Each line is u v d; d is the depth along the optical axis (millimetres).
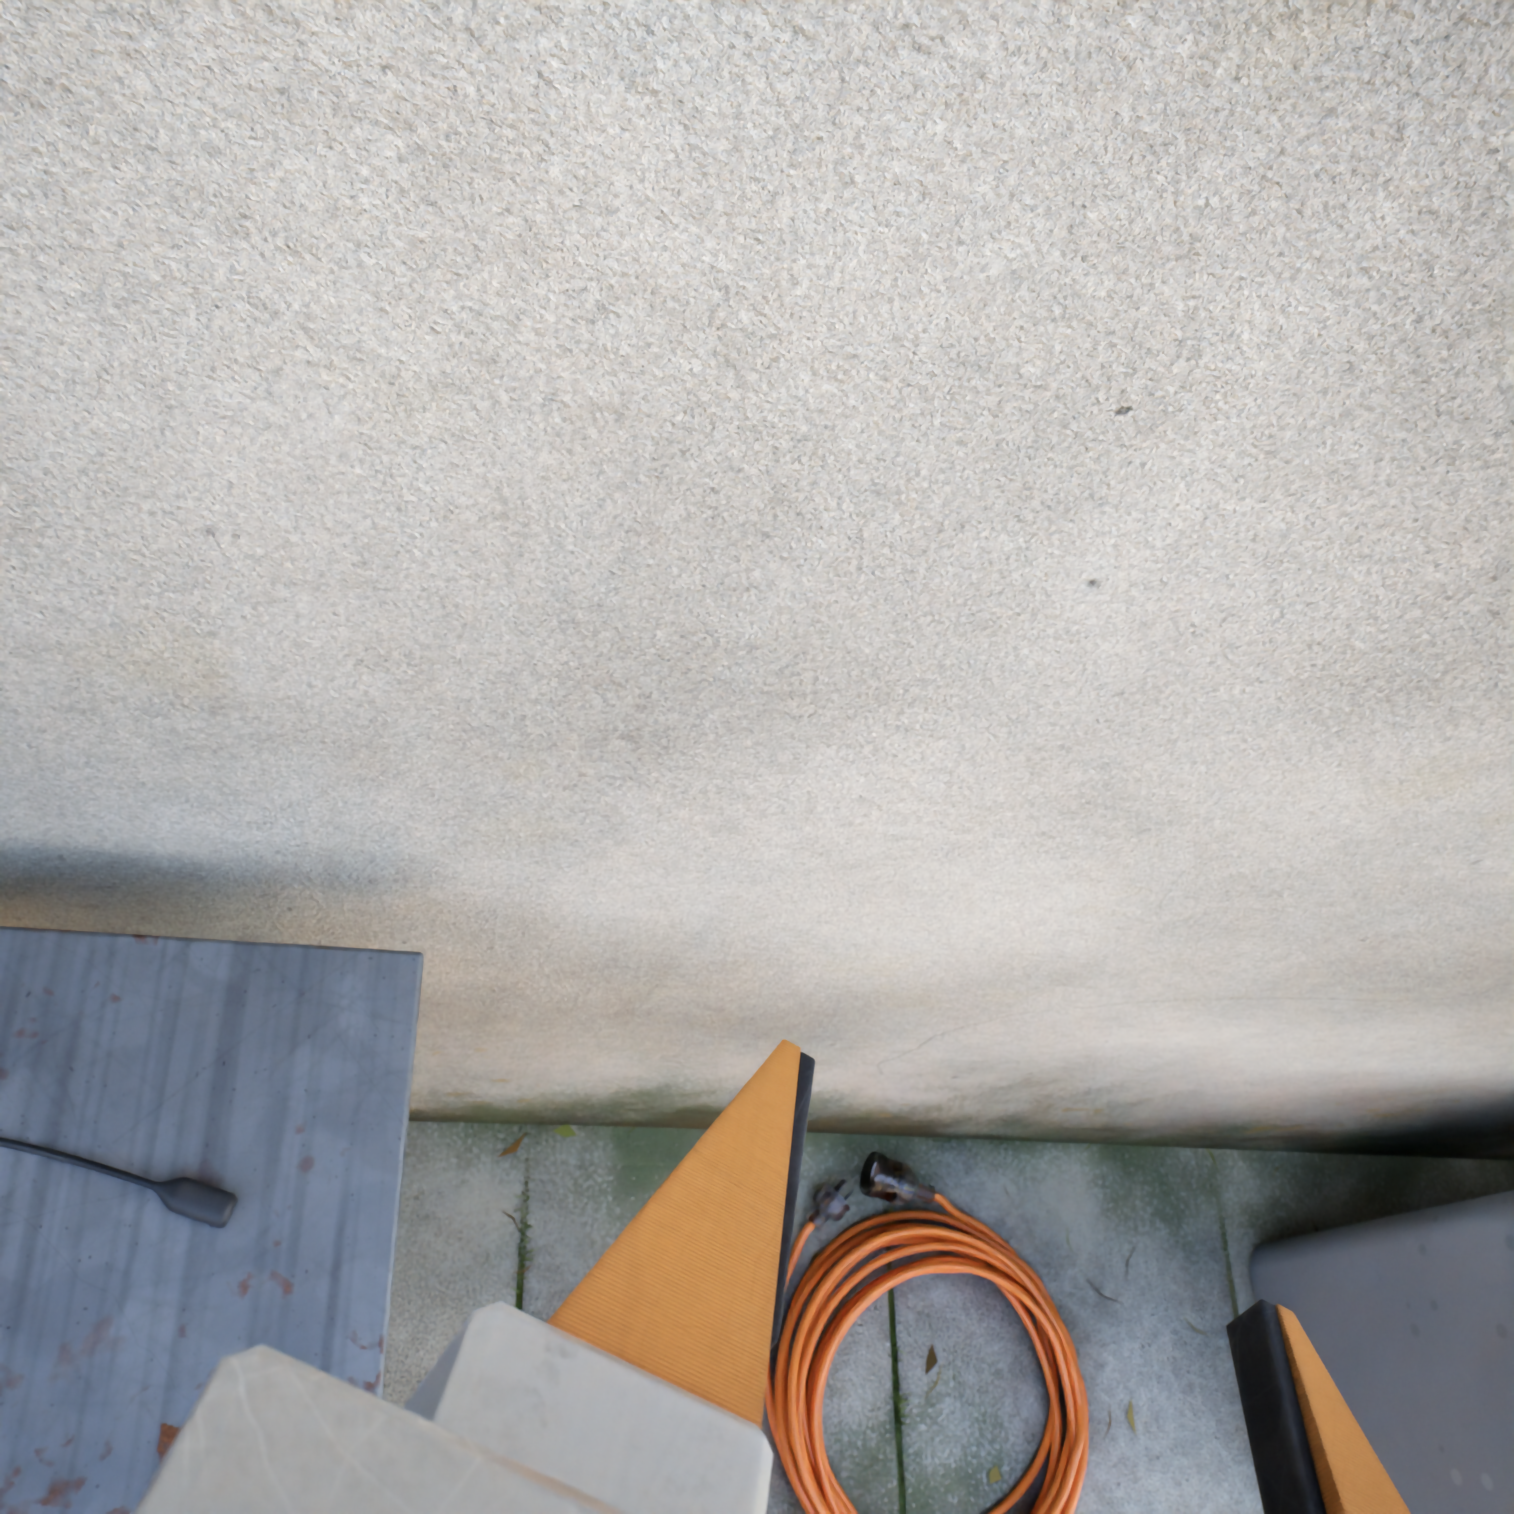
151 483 348
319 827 578
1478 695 472
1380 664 449
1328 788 550
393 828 581
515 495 354
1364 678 459
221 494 352
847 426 328
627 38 231
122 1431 511
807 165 256
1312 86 242
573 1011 908
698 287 285
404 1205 1295
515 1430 83
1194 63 237
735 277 283
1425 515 368
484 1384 84
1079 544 379
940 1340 1399
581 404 320
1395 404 324
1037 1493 1368
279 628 418
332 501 356
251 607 406
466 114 245
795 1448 1269
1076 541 377
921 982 845
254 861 617
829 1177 1430
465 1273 1288
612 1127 1382
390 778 529
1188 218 270
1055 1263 1469
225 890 655
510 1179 1333
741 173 258
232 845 597
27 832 579
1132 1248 1503
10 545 374
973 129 249
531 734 493
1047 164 257
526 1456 82
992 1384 1397
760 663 443
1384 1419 1315
